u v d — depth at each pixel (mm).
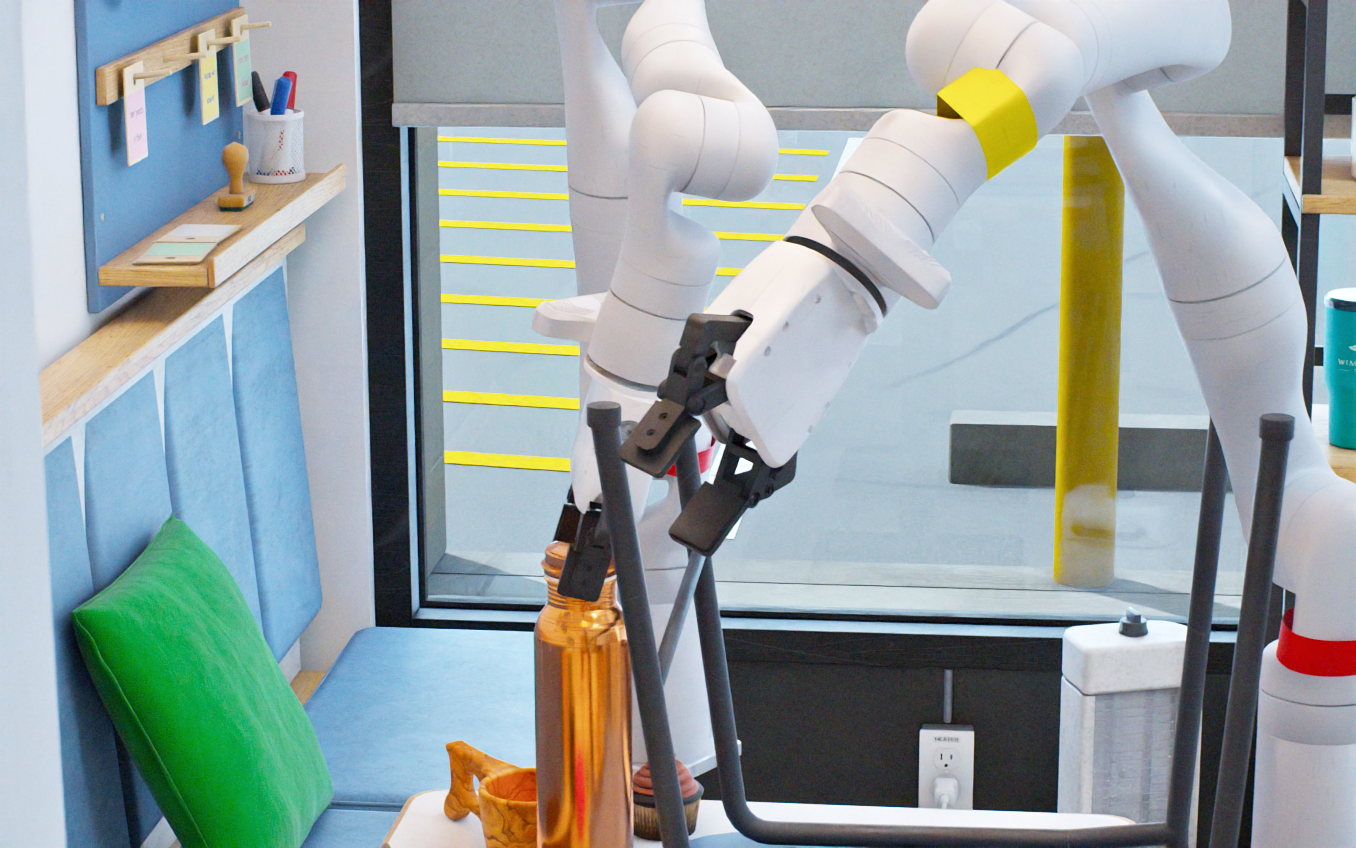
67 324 3289
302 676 4091
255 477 3779
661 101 2202
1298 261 3540
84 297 3347
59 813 732
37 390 710
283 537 3891
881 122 1852
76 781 3052
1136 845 2471
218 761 3088
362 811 3413
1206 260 2191
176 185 3645
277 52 3961
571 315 2289
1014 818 2596
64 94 3258
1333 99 3767
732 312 1784
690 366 1747
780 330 1775
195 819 3072
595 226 2548
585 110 2505
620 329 2254
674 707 2682
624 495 2078
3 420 686
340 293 4024
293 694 3333
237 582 3671
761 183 2221
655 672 2116
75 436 3120
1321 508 2263
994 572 5926
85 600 3117
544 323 2286
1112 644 3721
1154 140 2190
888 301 1821
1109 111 2166
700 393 1756
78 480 3133
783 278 1789
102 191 3354
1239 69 3829
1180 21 2074
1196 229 2187
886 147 1833
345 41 3947
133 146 3386
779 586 5847
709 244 2245
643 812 2549
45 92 3194
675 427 1754
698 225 2263
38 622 714
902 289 1794
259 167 3864
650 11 2330
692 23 2317
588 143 2518
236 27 3800
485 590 5839
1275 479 2026
